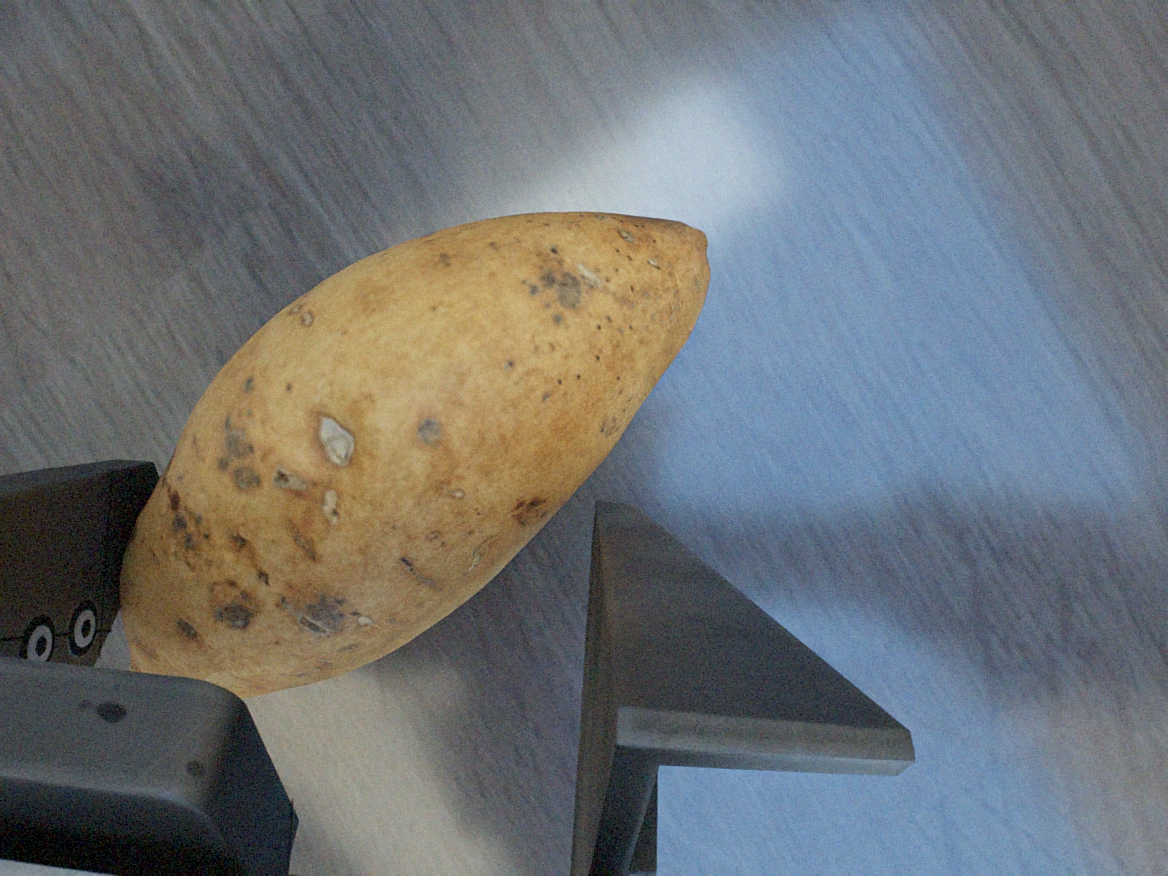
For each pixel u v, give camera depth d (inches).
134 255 6.57
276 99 6.38
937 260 6.37
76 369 6.70
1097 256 6.33
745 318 6.48
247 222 6.51
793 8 6.17
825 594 6.74
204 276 6.57
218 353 6.65
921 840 6.99
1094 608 6.68
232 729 2.06
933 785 6.92
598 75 6.28
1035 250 6.34
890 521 6.64
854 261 6.40
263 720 7.04
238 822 2.12
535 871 7.13
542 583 6.80
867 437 6.56
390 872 7.18
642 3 6.20
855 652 6.79
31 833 2.12
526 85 6.31
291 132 6.41
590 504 6.71
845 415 6.55
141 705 1.99
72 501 4.97
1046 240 6.32
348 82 6.35
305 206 6.48
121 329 6.65
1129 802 6.89
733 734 2.25
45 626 4.76
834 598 6.74
